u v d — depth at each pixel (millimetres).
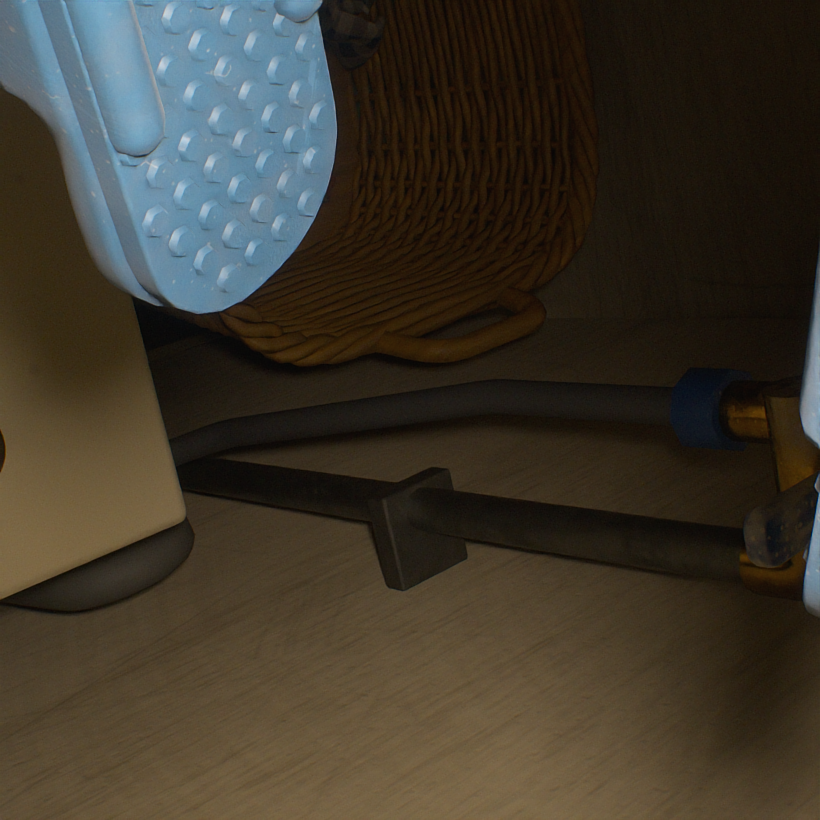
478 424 953
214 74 128
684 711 507
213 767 543
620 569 652
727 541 539
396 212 1096
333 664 616
